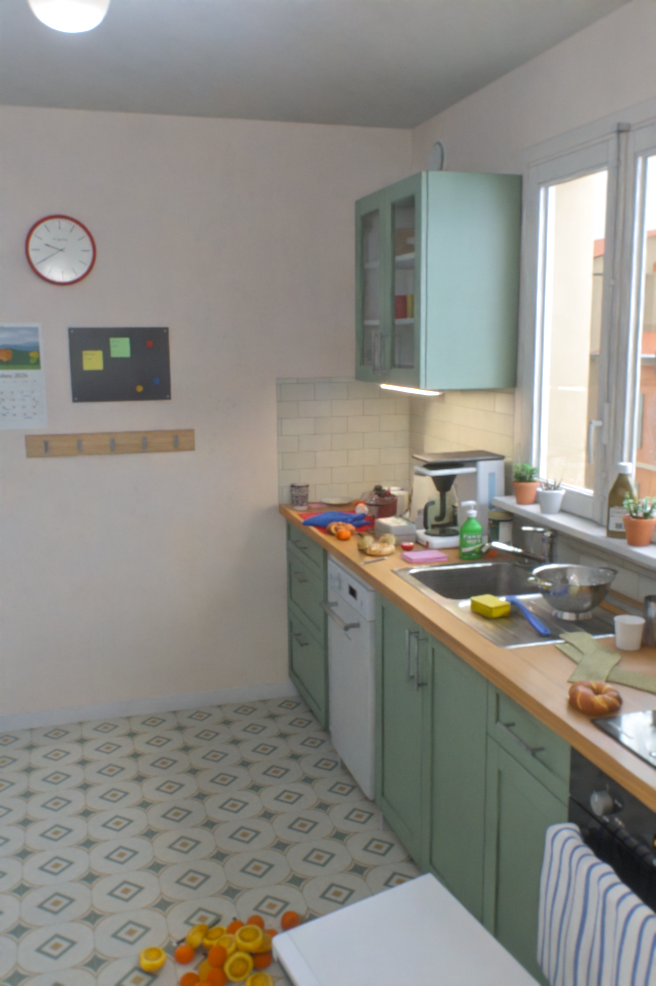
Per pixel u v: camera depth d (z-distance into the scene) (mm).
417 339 3025
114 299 3678
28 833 3040
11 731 3826
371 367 3487
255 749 3642
